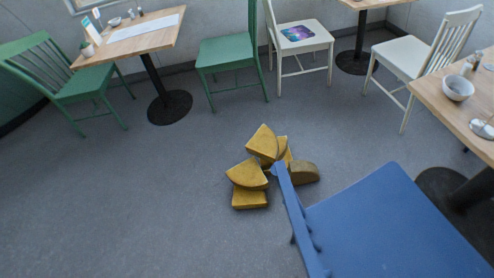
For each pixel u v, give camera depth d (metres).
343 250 0.470
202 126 1.495
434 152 1.085
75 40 1.621
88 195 0.997
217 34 2.027
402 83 1.674
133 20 1.489
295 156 1.238
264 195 0.977
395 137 1.247
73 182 1.066
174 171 1.174
